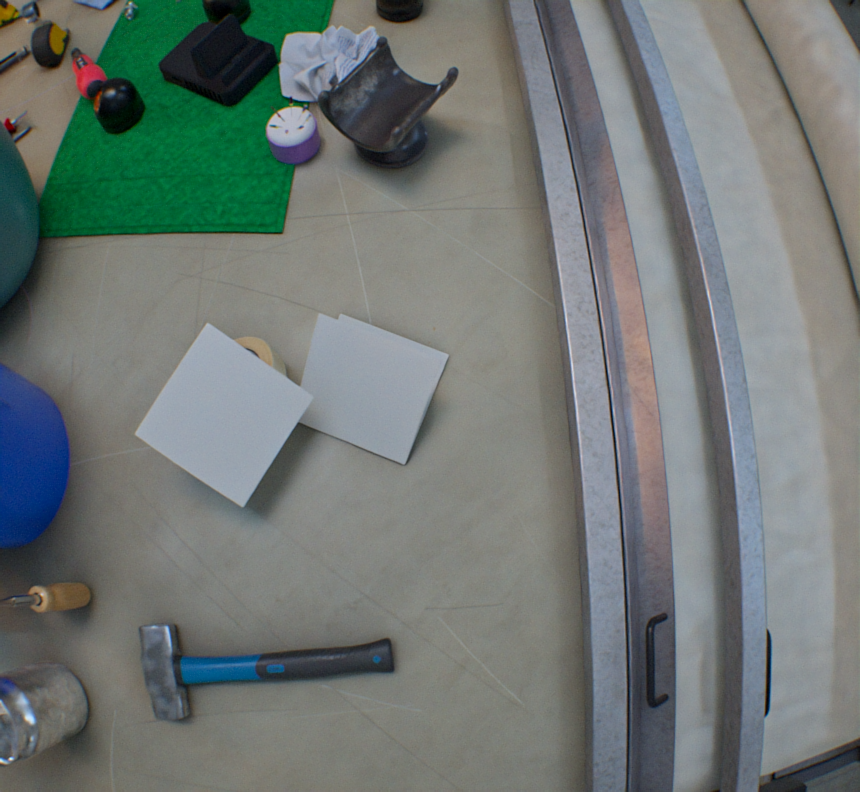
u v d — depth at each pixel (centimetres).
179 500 65.5
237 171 73.1
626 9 66.4
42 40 71.8
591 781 57.5
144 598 63.2
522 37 75.3
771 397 69.4
